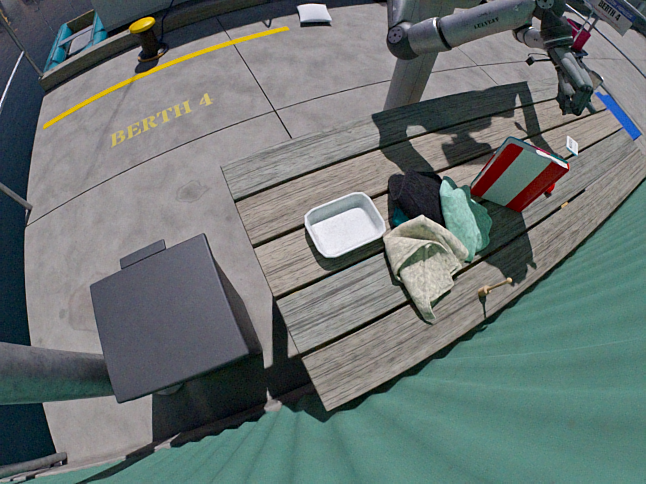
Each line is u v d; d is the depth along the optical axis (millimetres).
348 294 589
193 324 714
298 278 600
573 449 118
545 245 635
